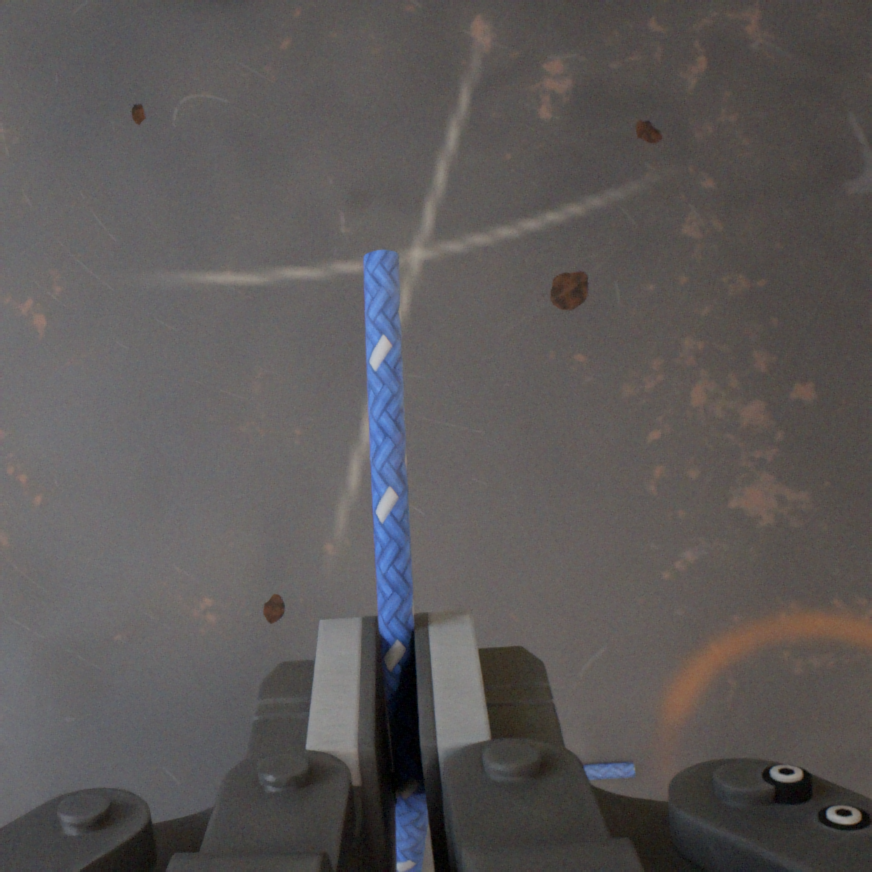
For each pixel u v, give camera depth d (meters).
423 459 0.402
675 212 0.395
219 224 0.428
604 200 0.401
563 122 0.407
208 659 0.408
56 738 0.415
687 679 0.375
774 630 0.372
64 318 0.436
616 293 0.396
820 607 0.370
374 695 0.150
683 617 0.378
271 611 0.406
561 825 0.118
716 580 0.377
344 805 0.127
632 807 0.128
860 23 0.391
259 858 0.112
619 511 0.386
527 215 0.405
